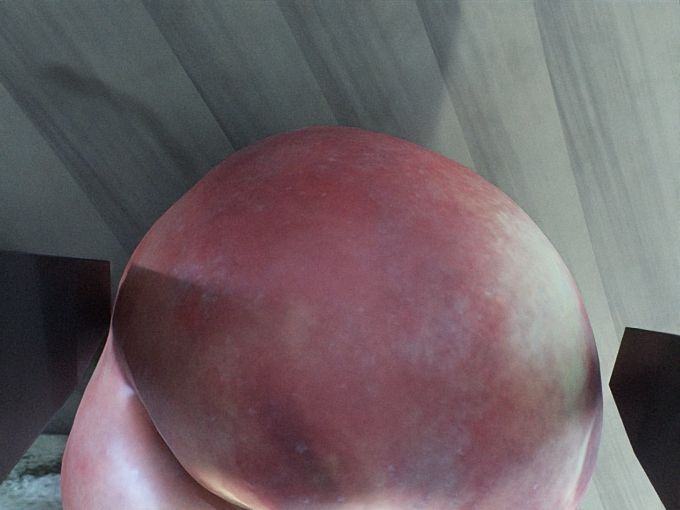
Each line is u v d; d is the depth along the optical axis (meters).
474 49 0.147
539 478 0.104
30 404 0.094
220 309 0.094
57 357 0.098
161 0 0.131
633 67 0.156
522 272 0.103
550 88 0.155
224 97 0.143
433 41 0.145
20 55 0.132
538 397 0.100
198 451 0.097
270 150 0.109
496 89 0.153
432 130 0.155
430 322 0.094
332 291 0.092
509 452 0.099
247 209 0.099
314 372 0.090
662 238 0.183
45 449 0.173
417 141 0.156
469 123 0.156
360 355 0.091
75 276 0.099
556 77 0.154
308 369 0.090
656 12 0.150
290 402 0.090
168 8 0.132
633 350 0.114
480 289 0.098
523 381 0.099
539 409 0.101
